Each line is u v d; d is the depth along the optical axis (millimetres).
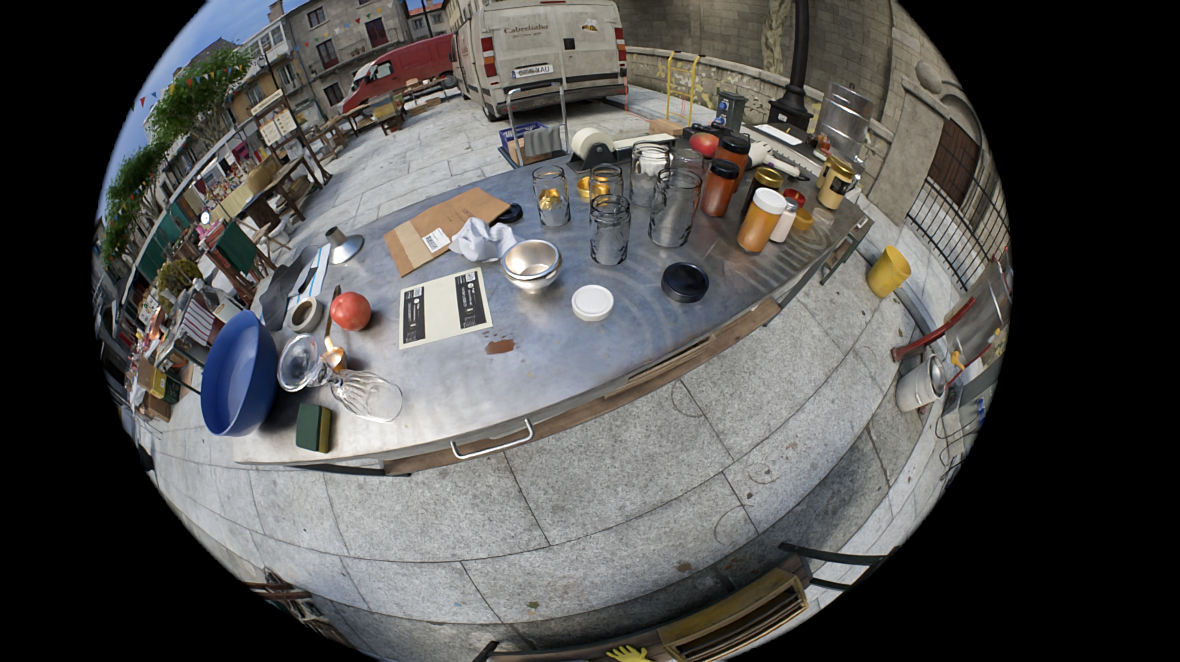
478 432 350
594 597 458
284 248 2380
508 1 1838
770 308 1058
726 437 892
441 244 596
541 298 476
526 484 886
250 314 388
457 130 3808
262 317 527
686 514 697
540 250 503
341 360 375
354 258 625
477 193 723
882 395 699
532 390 371
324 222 2542
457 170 2723
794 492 600
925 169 731
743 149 504
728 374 1082
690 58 3023
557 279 500
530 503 825
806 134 914
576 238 565
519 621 352
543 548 672
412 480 895
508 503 829
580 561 613
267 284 626
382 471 761
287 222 2478
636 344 399
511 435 872
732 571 408
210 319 931
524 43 2353
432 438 329
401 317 480
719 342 1003
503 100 2885
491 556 644
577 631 289
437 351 427
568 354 403
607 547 651
